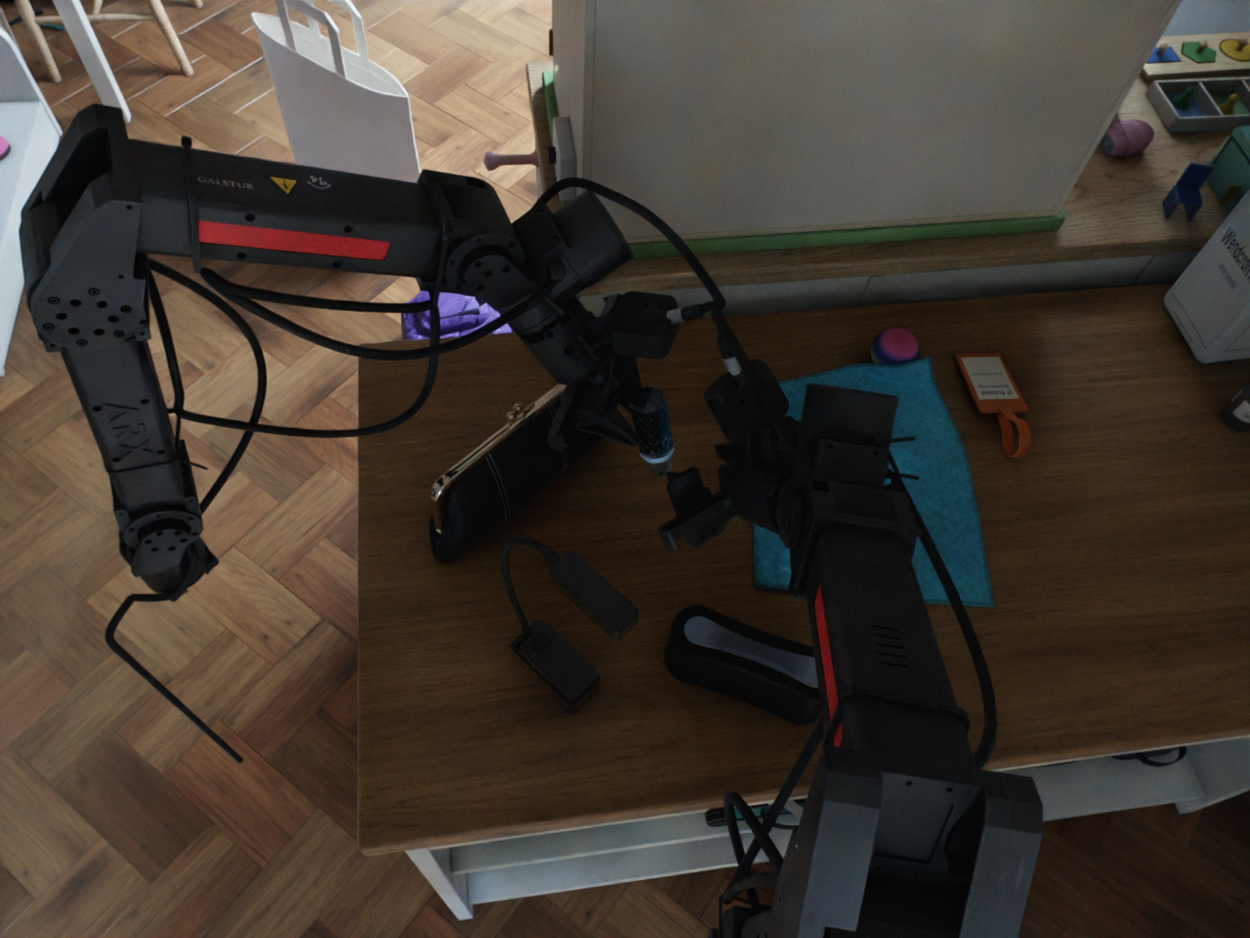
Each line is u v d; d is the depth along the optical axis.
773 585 0.891
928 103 0.932
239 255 0.589
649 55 0.842
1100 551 0.937
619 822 0.967
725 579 0.898
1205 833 1.531
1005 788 0.369
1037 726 0.839
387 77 1.787
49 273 0.533
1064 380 1.049
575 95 0.933
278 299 0.598
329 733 1.538
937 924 0.382
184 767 1.498
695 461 0.966
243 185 0.566
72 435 1.806
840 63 0.878
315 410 1.866
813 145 0.956
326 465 1.802
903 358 1.007
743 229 1.043
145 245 0.554
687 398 1.008
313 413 1.862
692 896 1.439
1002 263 1.106
